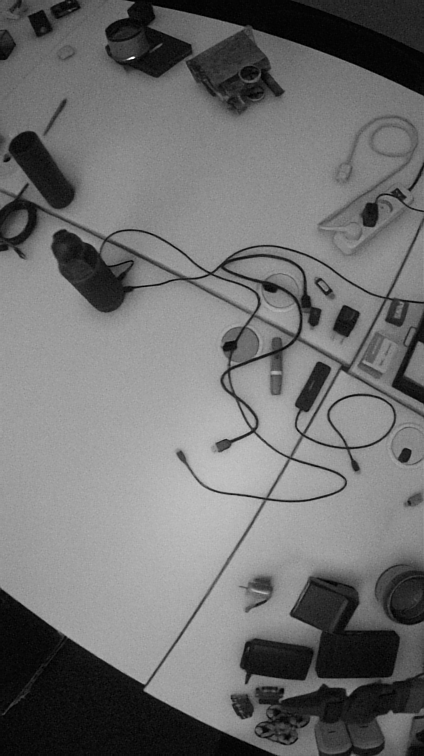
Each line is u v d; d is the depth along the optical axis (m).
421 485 0.898
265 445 0.944
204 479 0.942
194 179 1.041
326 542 0.896
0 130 1.128
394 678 0.829
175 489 0.944
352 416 0.934
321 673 0.816
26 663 1.162
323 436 0.932
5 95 1.188
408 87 1.069
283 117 1.055
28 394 1.002
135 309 1.014
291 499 0.916
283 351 0.973
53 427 0.985
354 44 1.065
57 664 1.581
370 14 1.814
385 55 1.035
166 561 0.920
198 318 0.999
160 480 0.949
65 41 1.179
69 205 1.057
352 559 0.885
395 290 0.951
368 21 1.864
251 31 0.949
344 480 0.914
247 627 0.879
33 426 0.989
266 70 1.007
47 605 0.921
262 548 0.904
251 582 0.872
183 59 1.118
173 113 1.082
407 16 1.706
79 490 0.958
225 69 0.977
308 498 0.914
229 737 0.845
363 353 0.935
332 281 0.973
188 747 1.484
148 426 0.969
